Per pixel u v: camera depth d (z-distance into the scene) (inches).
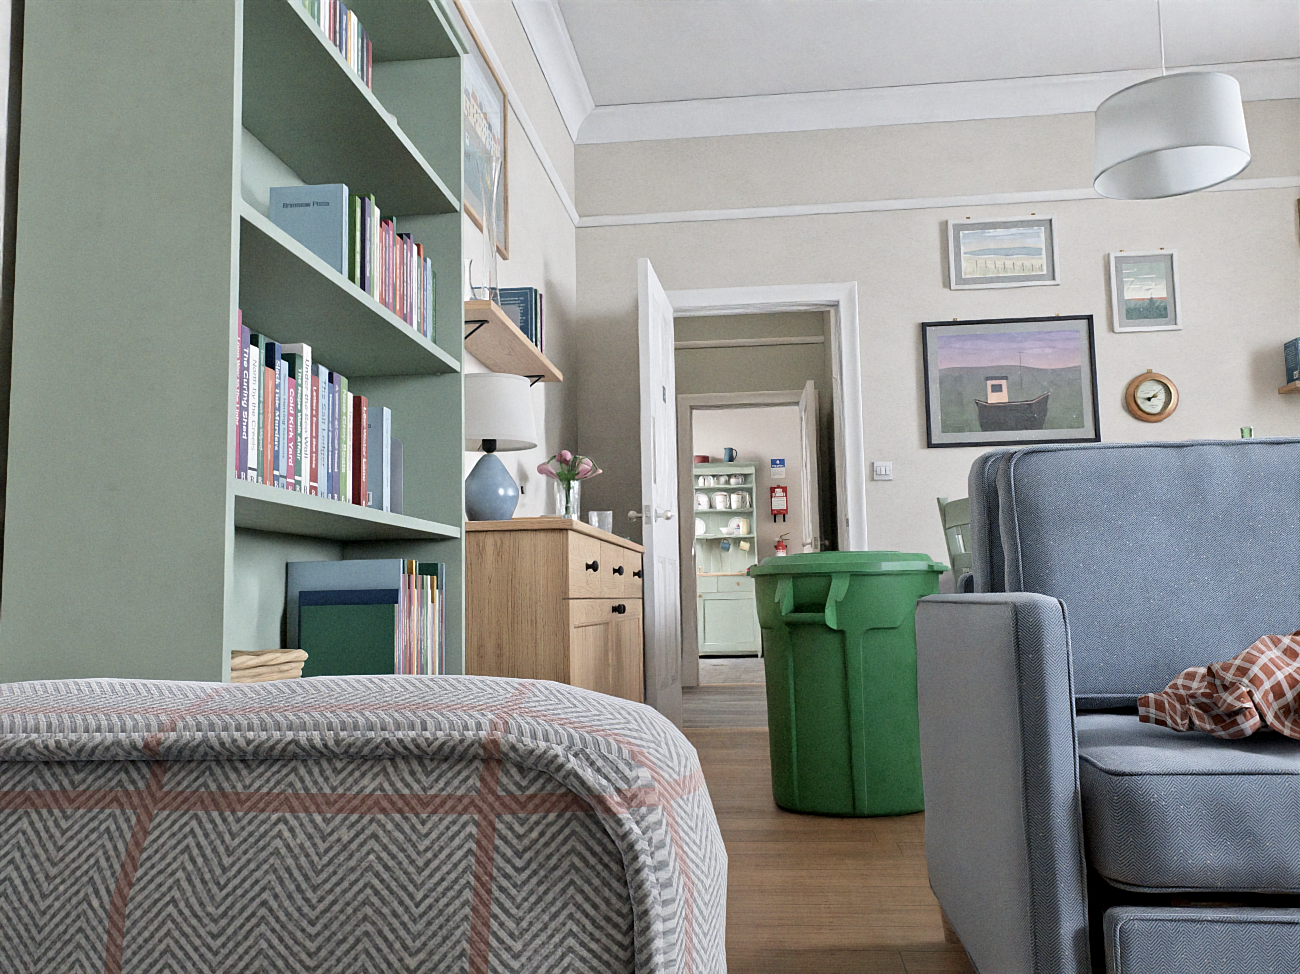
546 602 105.25
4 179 53.28
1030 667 49.66
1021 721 49.60
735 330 320.18
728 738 193.25
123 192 52.47
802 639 125.09
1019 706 49.67
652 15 179.94
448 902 10.17
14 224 53.87
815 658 124.06
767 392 316.40
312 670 76.48
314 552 83.83
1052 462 69.09
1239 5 181.33
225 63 52.63
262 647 74.88
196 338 51.34
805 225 210.69
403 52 92.01
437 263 91.20
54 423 51.61
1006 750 51.21
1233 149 149.38
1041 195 205.94
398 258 81.81
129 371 51.50
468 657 105.46
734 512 467.37
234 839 10.65
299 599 77.85
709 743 187.10
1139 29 188.14
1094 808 49.49
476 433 108.75
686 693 286.84
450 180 91.84
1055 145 207.45
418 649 81.12
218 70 52.63
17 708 12.09
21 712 11.97
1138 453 68.58
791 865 101.16
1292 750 51.17
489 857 10.23
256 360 58.49
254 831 10.65
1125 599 65.74
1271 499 66.77
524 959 10.00
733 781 147.93
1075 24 185.93
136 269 52.00
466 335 119.80
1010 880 50.92
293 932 10.19
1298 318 199.78
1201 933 47.25
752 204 212.17
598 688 122.55
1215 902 49.03
